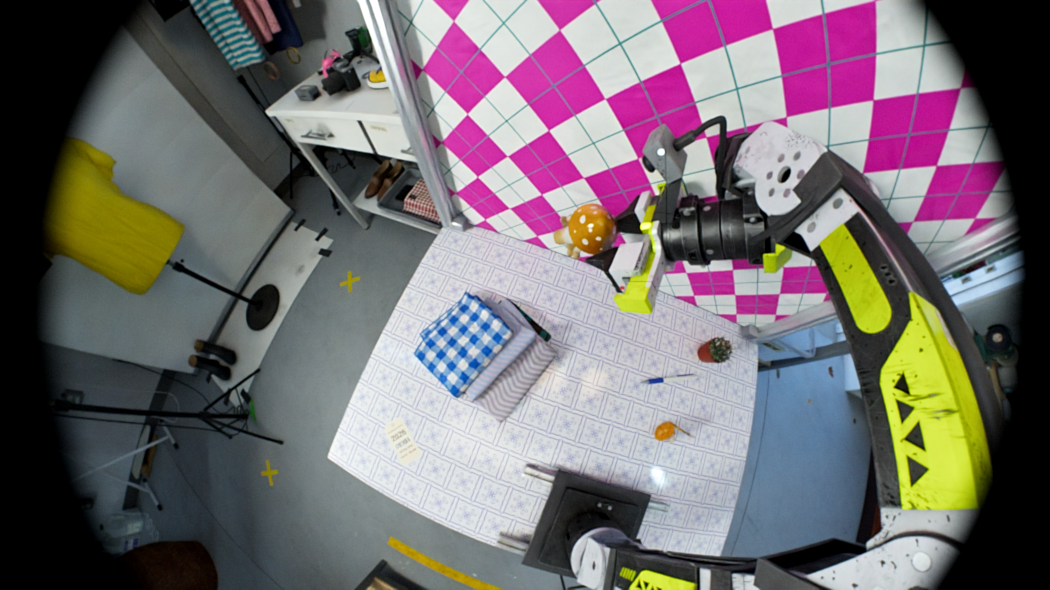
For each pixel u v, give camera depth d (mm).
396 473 388
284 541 747
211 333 1040
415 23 199
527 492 391
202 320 968
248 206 1081
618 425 438
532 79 241
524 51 212
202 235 858
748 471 978
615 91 223
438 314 502
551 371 472
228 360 1009
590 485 376
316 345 1136
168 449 774
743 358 491
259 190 1113
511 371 455
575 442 426
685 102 202
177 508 650
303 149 803
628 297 219
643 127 248
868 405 53
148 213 436
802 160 96
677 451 420
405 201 1193
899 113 86
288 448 931
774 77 138
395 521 870
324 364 1104
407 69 250
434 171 414
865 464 920
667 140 162
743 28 119
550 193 407
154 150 475
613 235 285
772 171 121
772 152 120
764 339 478
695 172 269
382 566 749
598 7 152
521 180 402
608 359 483
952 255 109
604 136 279
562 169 352
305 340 1140
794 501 892
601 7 152
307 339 1143
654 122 237
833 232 80
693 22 134
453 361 447
